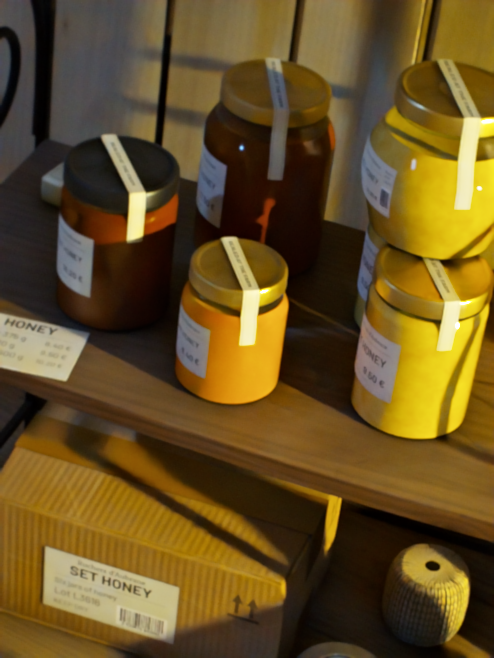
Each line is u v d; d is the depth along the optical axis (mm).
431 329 1218
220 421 1264
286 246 1391
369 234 1332
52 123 1755
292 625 1544
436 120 1182
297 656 1581
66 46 1697
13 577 1540
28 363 1282
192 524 1498
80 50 1691
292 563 1480
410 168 1199
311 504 1537
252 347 1249
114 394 1270
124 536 1477
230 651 1519
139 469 1540
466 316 1219
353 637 1610
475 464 1267
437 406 1261
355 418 1288
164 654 1544
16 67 1434
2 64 1749
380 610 1642
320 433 1269
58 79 1722
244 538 1494
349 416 1289
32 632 1557
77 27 1679
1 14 1718
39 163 1496
